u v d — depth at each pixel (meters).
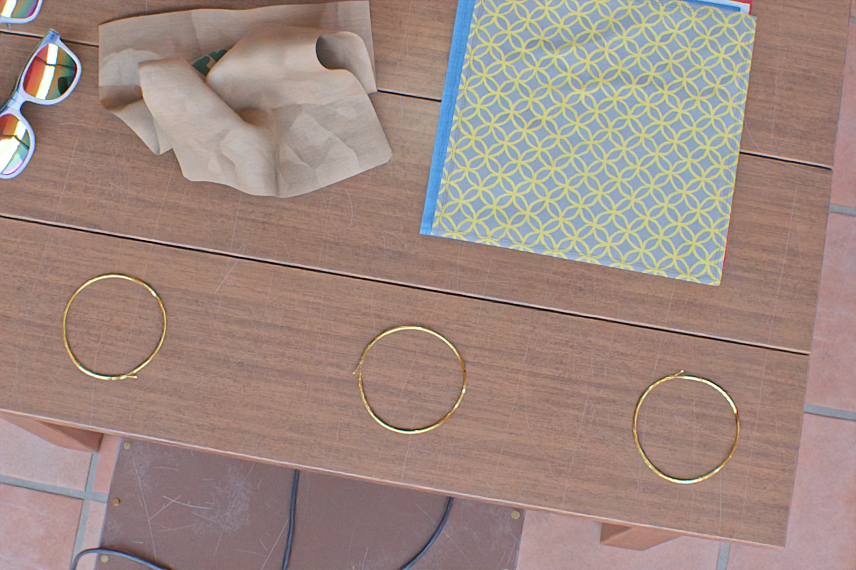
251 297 1.386
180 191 1.406
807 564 2.073
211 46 1.427
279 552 1.632
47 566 2.079
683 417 1.362
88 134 1.418
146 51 1.421
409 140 1.415
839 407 2.118
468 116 1.414
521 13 1.435
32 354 1.377
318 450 1.358
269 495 1.644
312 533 1.636
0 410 1.368
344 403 1.366
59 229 1.400
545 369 1.371
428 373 1.371
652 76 1.421
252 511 1.641
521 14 1.434
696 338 1.376
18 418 1.779
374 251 1.394
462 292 1.386
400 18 1.439
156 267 1.392
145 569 1.628
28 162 1.413
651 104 1.416
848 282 2.153
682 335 1.377
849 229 2.168
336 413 1.365
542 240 1.391
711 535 1.341
